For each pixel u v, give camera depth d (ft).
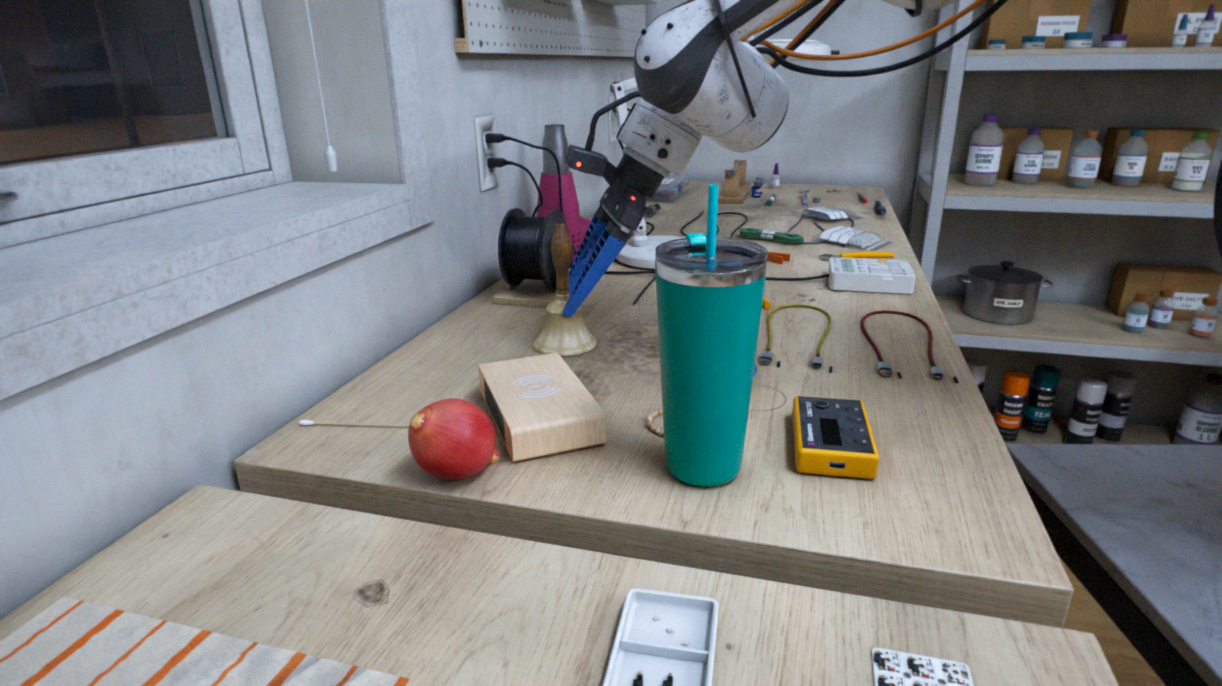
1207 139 5.600
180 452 2.001
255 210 2.466
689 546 1.801
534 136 4.336
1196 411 6.126
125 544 1.771
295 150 3.052
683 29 2.142
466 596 1.579
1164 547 2.092
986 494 1.911
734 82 2.246
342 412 2.442
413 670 1.386
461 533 1.794
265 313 2.278
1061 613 1.589
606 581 1.618
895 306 3.390
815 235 4.806
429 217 3.164
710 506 1.885
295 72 2.918
